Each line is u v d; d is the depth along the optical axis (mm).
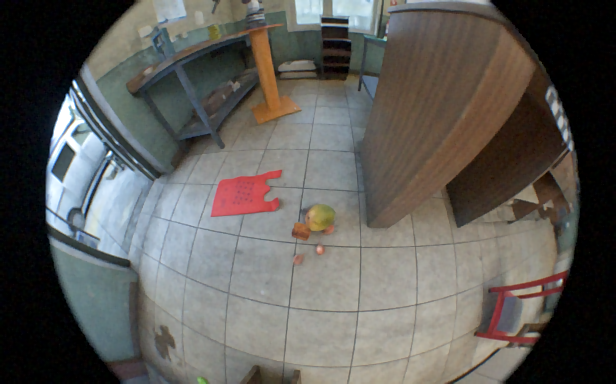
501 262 524
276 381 377
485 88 91
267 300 610
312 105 1353
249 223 800
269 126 1206
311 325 550
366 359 436
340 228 772
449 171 292
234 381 344
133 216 836
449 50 119
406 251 691
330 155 1010
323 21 1087
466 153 225
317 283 648
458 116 168
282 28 1258
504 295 307
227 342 480
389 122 497
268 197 873
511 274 437
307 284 647
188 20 427
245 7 827
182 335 450
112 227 767
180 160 1106
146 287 557
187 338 446
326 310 584
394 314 543
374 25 1119
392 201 486
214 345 458
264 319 562
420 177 337
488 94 96
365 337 501
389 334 493
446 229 723
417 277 619
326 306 593
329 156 1005
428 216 773
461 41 77
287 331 535
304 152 1031
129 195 956
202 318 531
